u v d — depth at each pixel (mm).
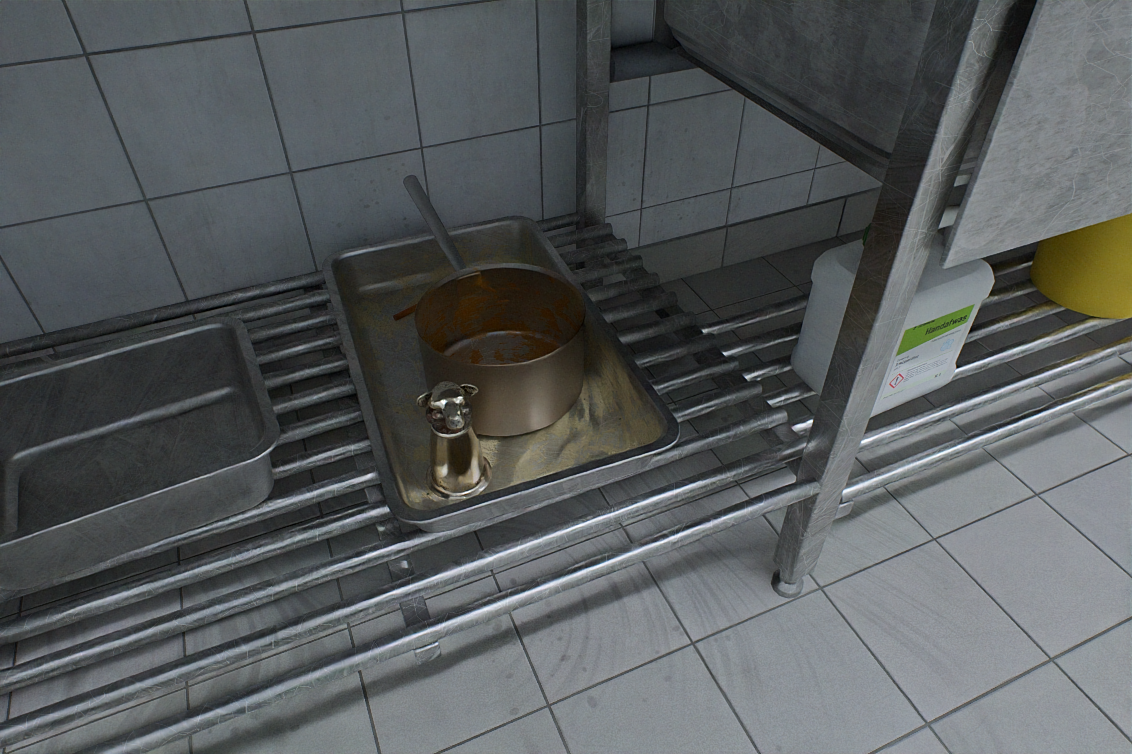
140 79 978
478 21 1105
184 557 1079
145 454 902
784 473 1185
